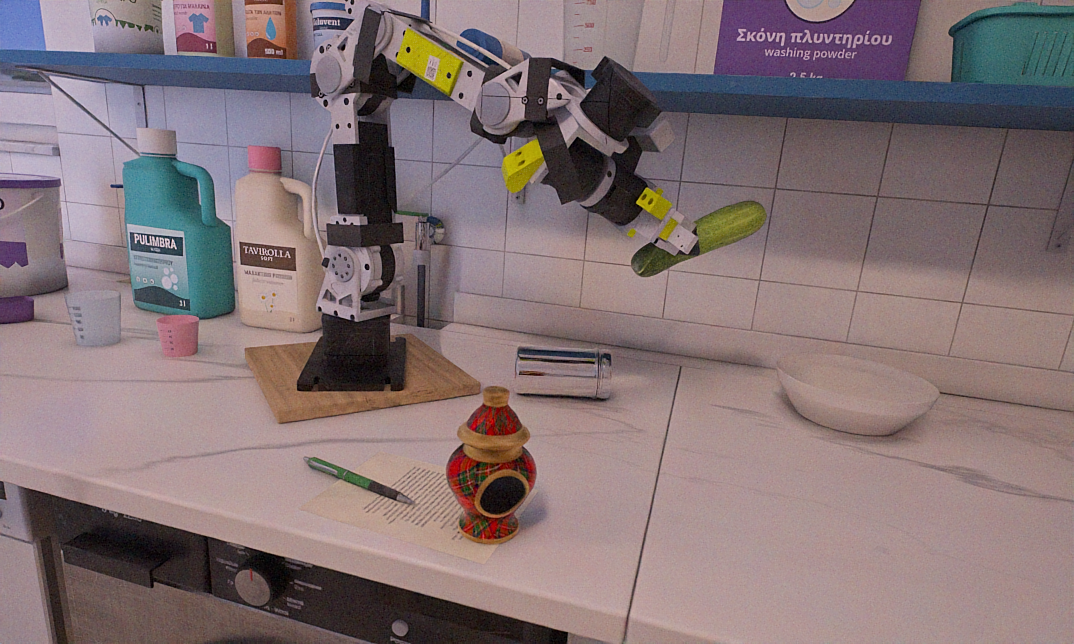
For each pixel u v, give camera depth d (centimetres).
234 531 52.5
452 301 119.1
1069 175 87.3
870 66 78.4
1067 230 87.3
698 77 74.2
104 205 136.9
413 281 120.4
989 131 89.1
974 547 55.4
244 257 102.4
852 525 57.5
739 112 93.1
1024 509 62.8
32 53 100.4
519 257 113.2
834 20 78.2
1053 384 92.8
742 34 81.0
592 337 111.1
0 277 110.3
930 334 97.5
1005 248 92.0
